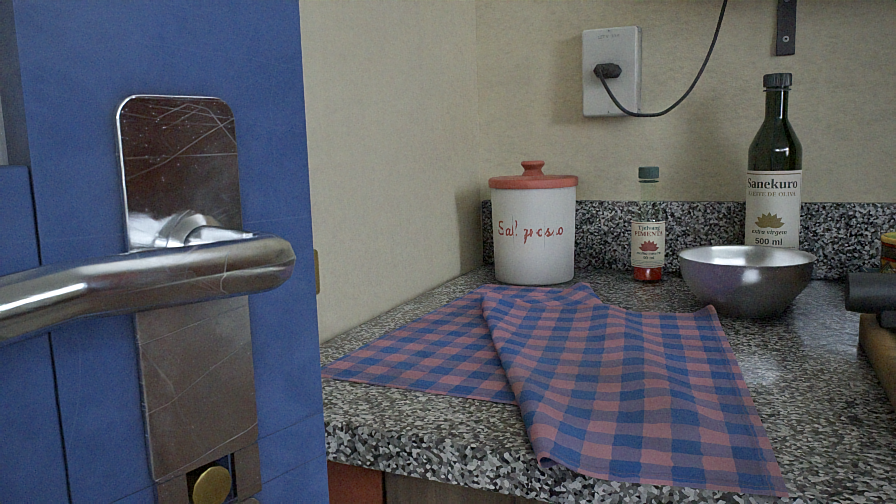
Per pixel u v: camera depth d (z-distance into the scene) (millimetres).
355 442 472
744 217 913
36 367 194
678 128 951
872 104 853
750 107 910
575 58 994
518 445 435
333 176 705
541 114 1027
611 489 401
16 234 187
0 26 189
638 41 926
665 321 708
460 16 992
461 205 1018
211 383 236
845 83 862
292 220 263
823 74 870
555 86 1012
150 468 221
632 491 396
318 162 680
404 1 834
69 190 197
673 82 945
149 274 156
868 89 853
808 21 868
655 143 967
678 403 469
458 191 1006
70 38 195
